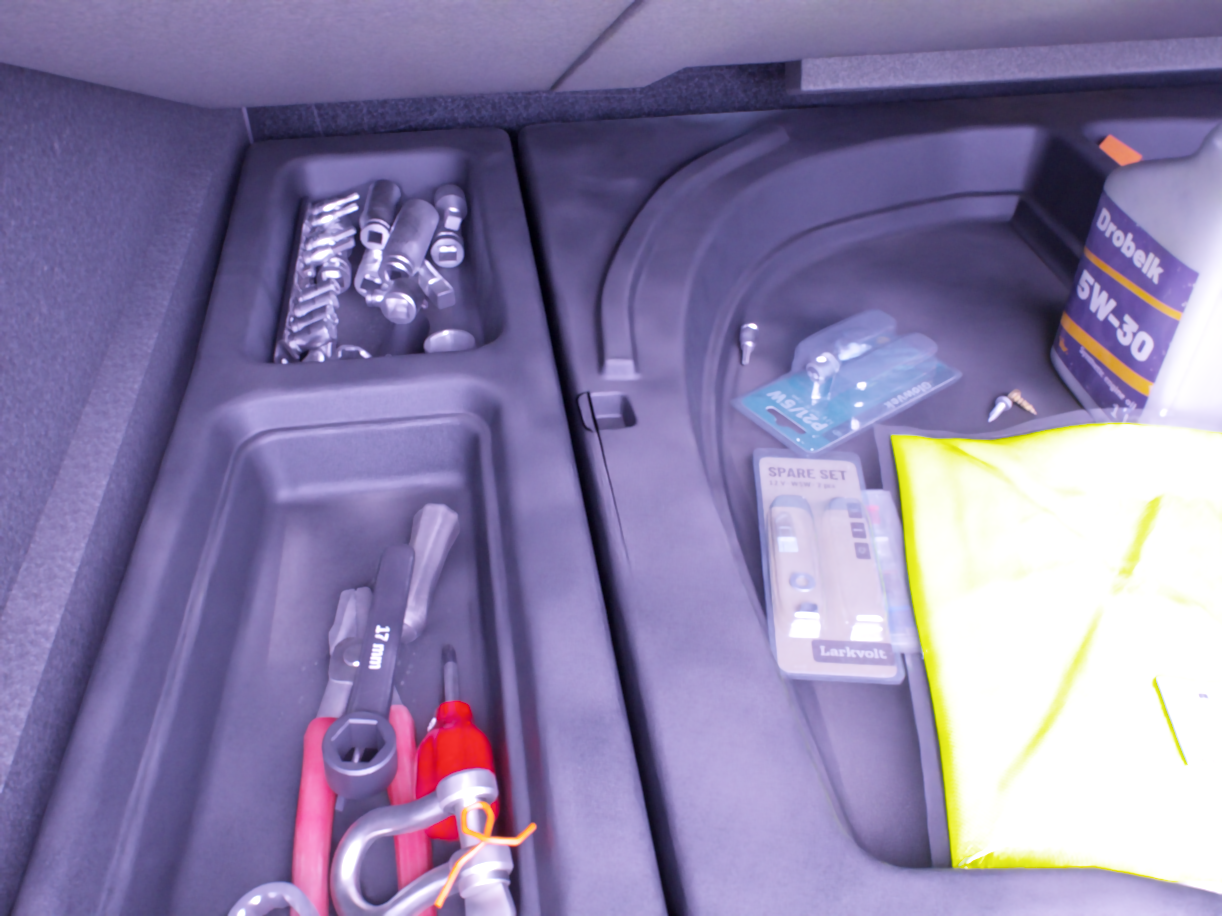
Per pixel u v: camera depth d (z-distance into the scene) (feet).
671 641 1.342
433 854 1.311
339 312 2.277
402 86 2.121
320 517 1.781
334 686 1.460
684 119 2.632
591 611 1.381
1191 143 2.661
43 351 1.527
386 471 1.823
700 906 1.076
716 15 1.254
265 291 2.071
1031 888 1.089
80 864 1.130
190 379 1.789
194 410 1.714
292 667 1.536
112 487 1.562
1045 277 2.452
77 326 1.660
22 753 1.206
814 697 1.534
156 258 2.028
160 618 1.400
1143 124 2.636
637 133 2.566
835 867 1.107
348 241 2.277
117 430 1.633
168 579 1.445
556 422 1.689
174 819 1.285
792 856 1.116
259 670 1.532
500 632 1.427
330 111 2.833
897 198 2.609
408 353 2.043
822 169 2.481
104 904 1.134
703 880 1.096
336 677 1.469
